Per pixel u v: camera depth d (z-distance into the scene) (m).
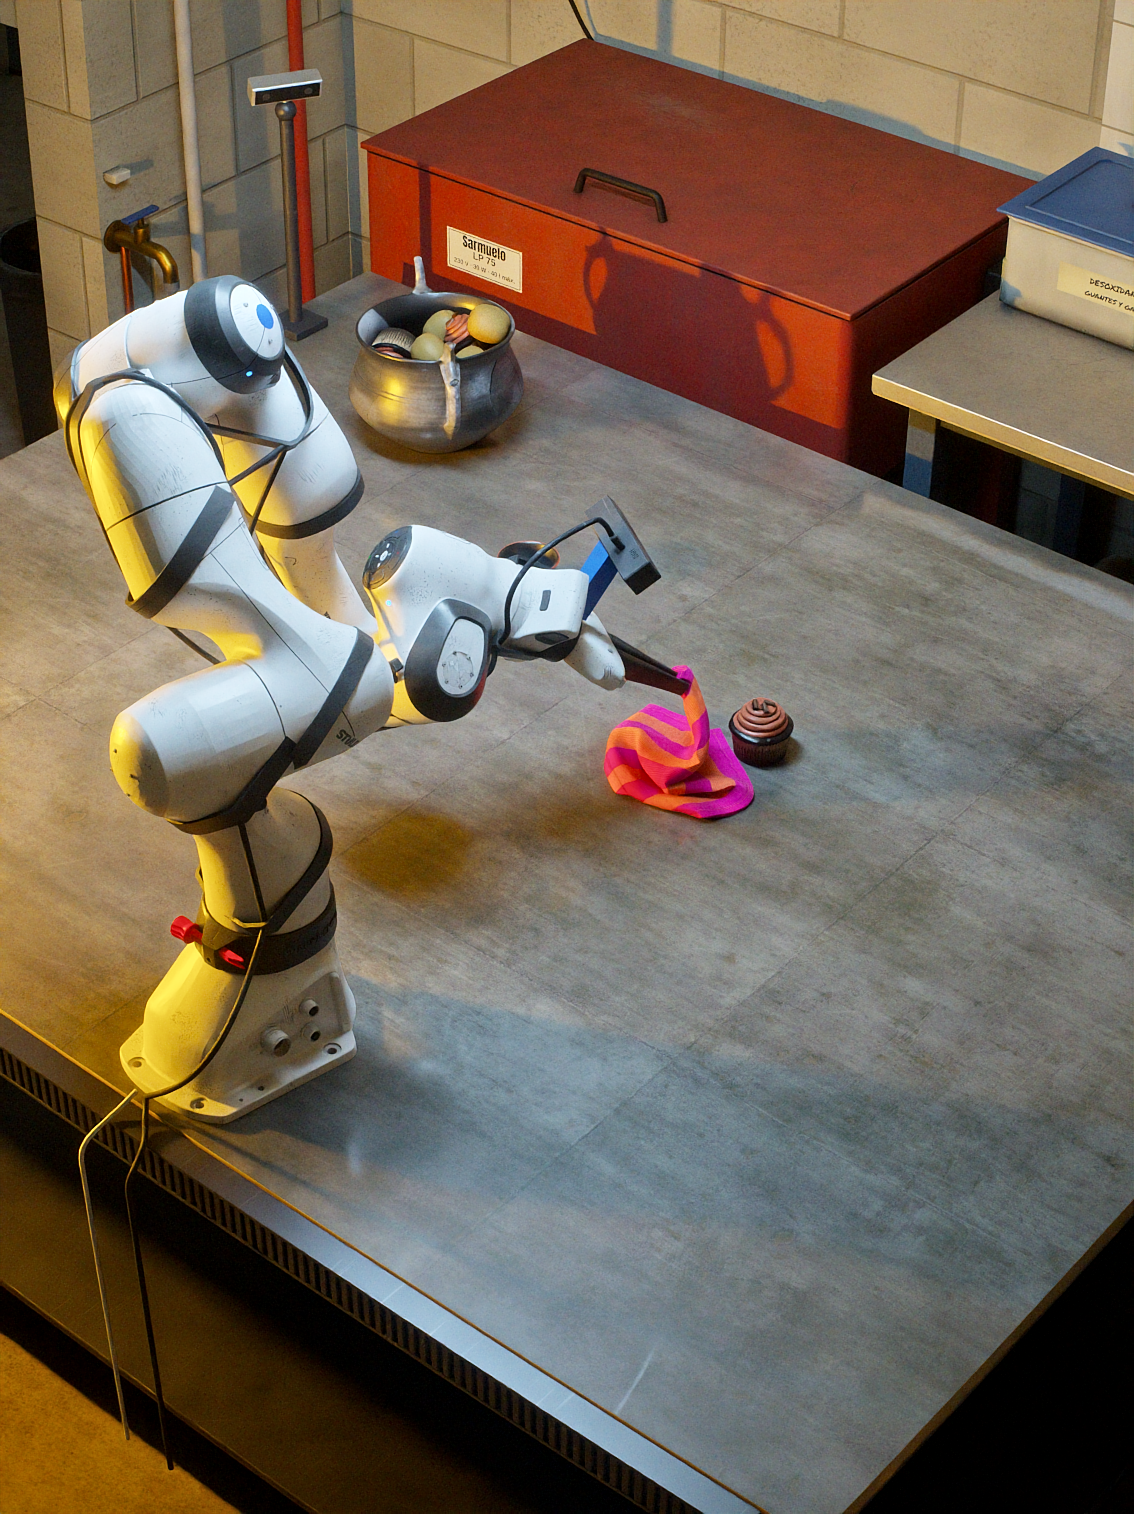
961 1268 2.230
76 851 2.658
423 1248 2.245
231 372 2.271
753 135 3.678
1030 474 3.868
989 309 3.386
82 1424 3.018
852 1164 2.327
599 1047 2.443
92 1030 2.452
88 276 4.131
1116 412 3.182
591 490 3.206
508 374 3.211
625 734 2.775
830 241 3.417
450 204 3.601
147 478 2.215
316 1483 2.682
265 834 2.274
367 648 2.280
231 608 2.234
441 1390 2.783
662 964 2.534
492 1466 2.703
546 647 2.567
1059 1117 2.373
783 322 3.333
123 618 2.984
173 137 4.103
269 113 4.256
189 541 2.213
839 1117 2.373
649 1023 2.469
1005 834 2.693
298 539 2.461
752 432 3.318
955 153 3.678
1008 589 3.046
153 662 2.917
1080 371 3.260
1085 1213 2.280
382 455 3.267
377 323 3.258
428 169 3.593
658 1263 2.234
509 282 3.602
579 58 3.892
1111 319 3.298
